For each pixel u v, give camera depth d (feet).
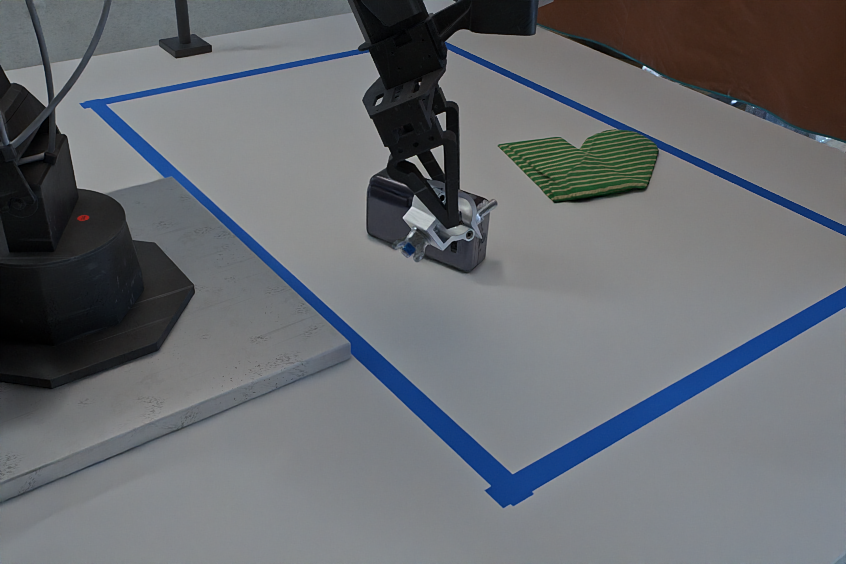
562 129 3.838
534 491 2.076
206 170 3.346
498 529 1.976
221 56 4.366
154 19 7.551
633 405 2.350
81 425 2.098
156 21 7.570
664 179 3.483
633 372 2.466
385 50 2.083
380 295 2.715
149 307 2.453
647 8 4.458
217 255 2.747
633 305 2.741
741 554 1.953
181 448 2.133
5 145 2.013
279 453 2.136
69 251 2.231
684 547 1.961
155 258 2.661
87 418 2.118
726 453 2.216
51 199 2.209
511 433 2.236
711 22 4.153
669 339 2.603
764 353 2.568
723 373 2.481
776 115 4.071
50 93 2.050
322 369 2.403
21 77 4.011
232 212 3.092
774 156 3.717
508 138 3.730
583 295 2.773
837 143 4.697
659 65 4.463
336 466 2.110
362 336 2.539
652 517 2.029
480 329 2.596
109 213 2.398
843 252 3.079
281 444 2.162
